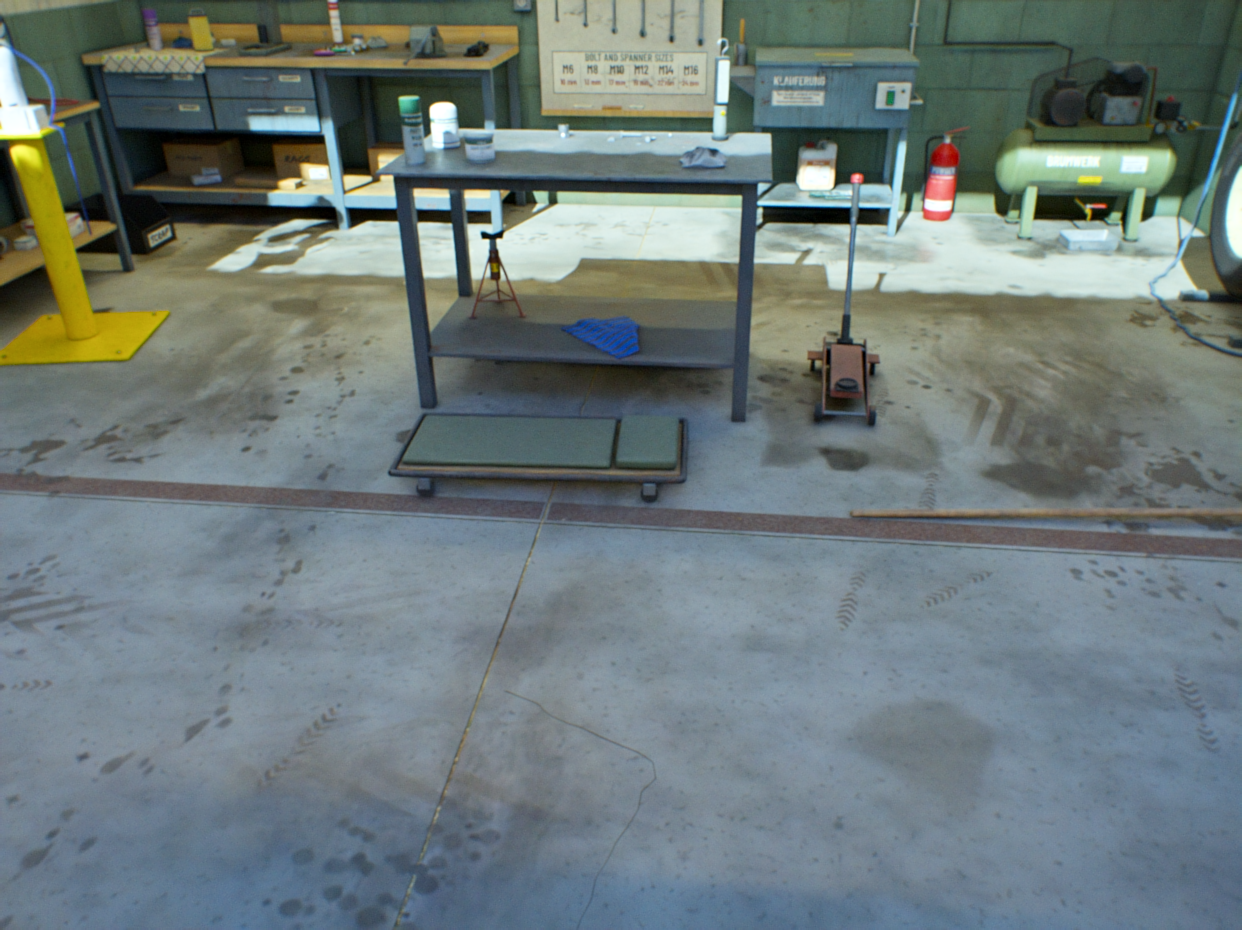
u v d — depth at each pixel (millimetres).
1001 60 5432
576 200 6064
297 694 2272
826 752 2103
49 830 1942
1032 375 3796
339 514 2952
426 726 2179
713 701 2241
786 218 5759
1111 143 5133
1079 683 2286
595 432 3187
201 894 1811
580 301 3930
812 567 2696
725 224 5666
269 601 2580
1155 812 1960
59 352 4027
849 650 2392
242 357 4007
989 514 2889
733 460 3225
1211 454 3237
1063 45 5169
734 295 4615
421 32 5004
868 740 2133
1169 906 1776
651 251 5225
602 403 3608
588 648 2405
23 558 2763
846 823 1939
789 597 2578
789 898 1793
